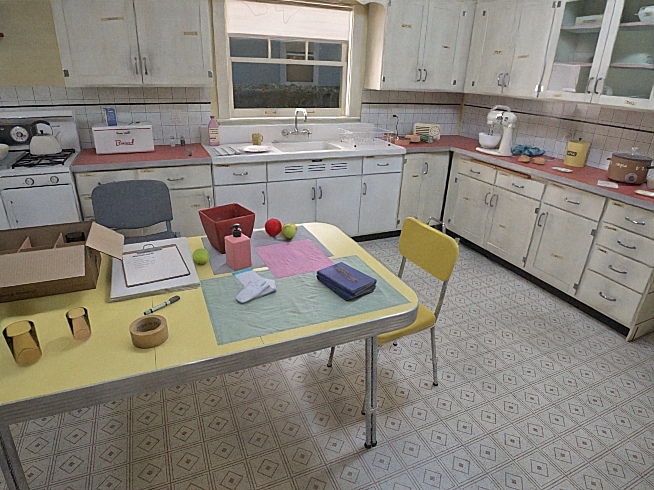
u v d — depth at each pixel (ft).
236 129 11.018
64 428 5.612
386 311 4.379
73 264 4.168
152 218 8.620
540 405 6.380
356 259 5.563
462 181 11.868
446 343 7.848
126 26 8.420
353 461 5.360
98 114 9.685
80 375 3.279
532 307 9.188
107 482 4.898
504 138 10.644
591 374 7.090
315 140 12.110
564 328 8.429
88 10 8.027
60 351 3.543
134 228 8.549
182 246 5.604
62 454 5.218
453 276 10.505
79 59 8.301
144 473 5.049
